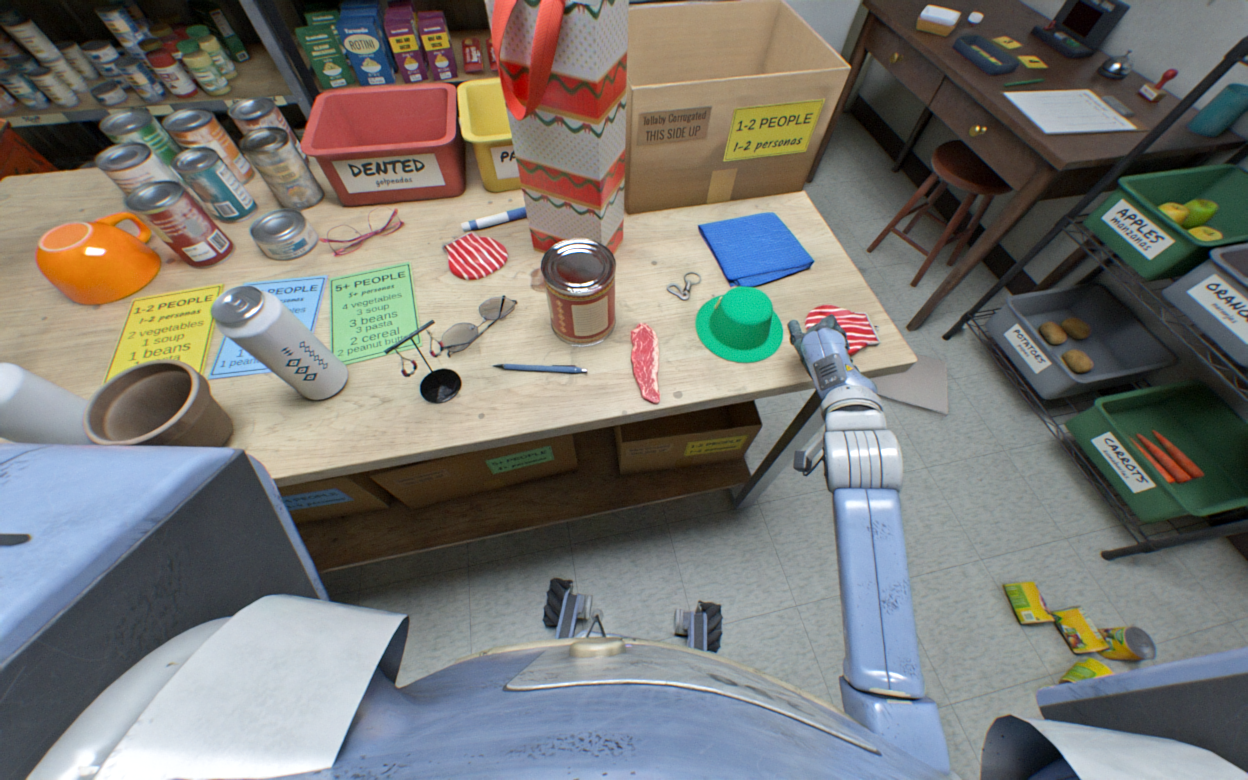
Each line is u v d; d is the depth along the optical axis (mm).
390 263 767
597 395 640
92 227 683
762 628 1256
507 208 849
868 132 2597
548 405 630
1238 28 1230
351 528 1177
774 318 719
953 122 1483
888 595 428
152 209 662
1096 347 1610
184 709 116
